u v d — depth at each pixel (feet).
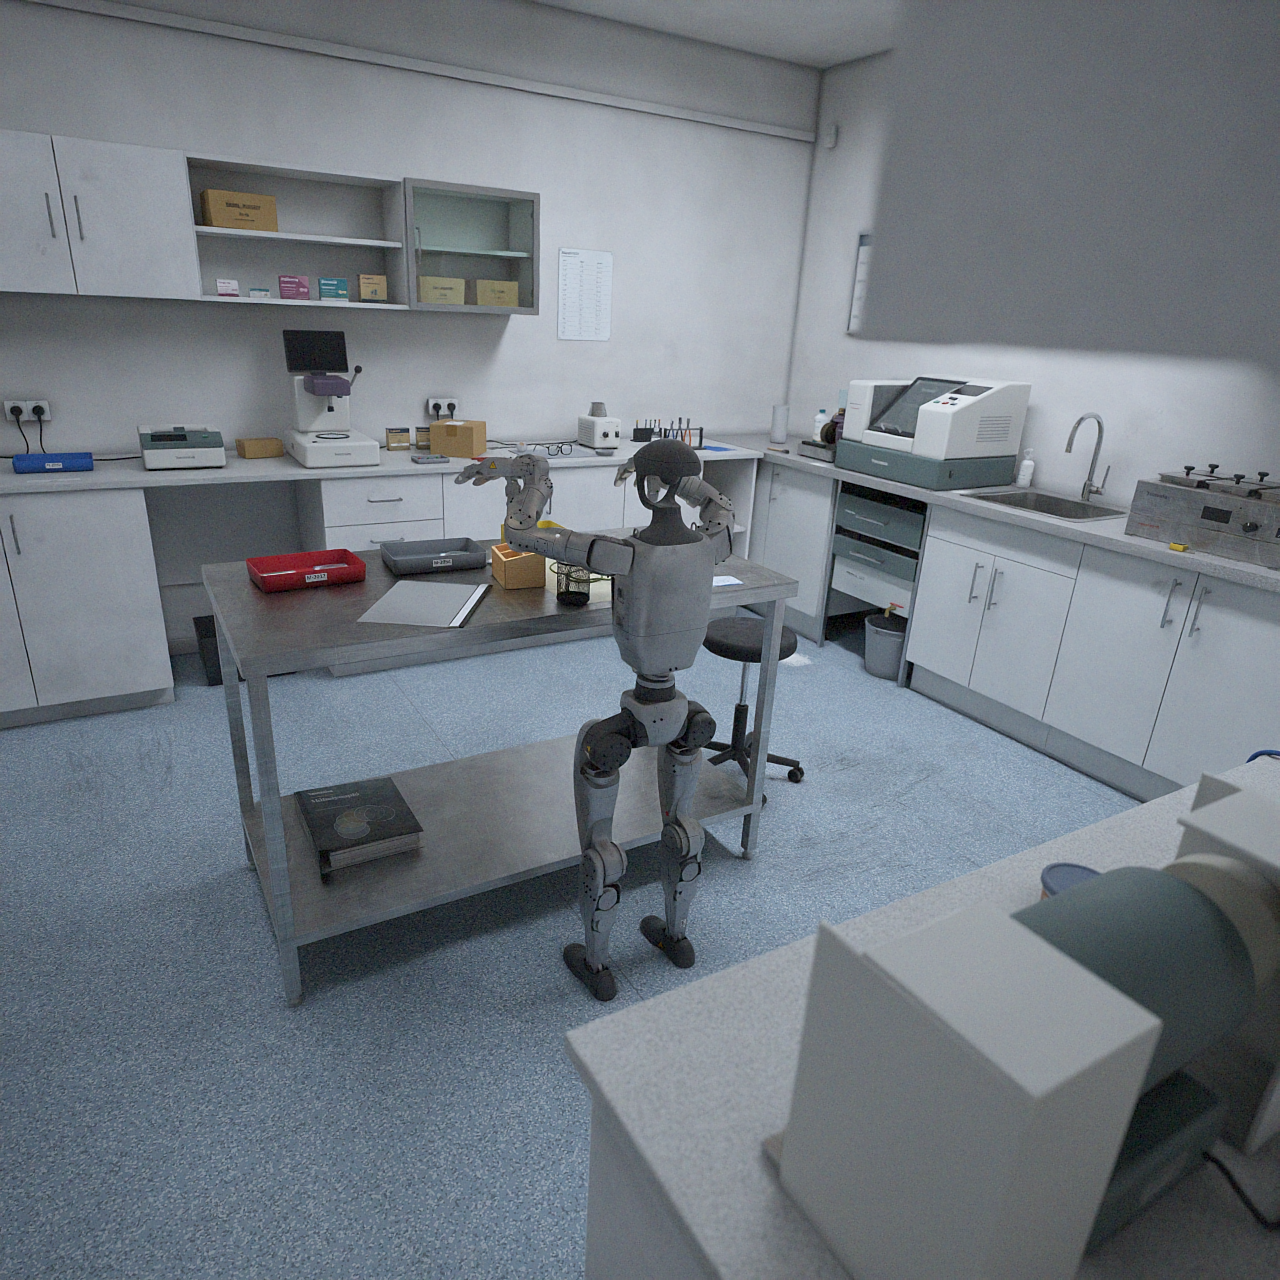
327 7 11.312
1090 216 0.732
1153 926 2.208
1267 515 8.773
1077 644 10.478
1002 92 0.783
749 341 16.271
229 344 12.041
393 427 13.534
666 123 14.080
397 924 7.634
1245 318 0.644
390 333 13.047
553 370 14.532
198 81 10.905
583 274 14.219
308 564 7.323
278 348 12.362
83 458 10.976
